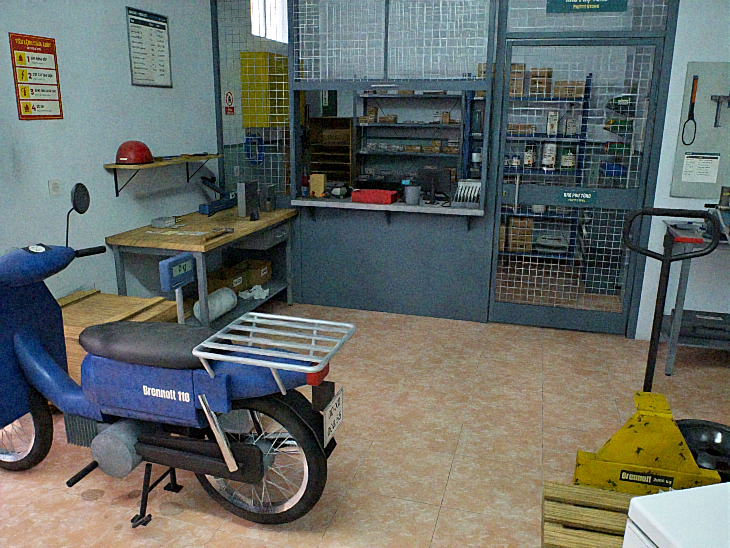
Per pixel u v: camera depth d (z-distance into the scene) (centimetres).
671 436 225.5
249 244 432.8
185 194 437.4
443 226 439.8
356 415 310.5
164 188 411.7
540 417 309.7
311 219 468.8
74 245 334.0
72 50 318.9
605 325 423.0
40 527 222.2
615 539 203.3
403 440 287.1
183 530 222.7
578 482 240.6
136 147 350.1
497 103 404.9
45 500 238.0
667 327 379.9
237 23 487.4
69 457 268.5
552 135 580.3
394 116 644.7
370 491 247.9
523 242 620.0
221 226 394.4
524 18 601.3
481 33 616.8
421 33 634.1
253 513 219.9
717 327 357.0
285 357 185.0
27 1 287.2
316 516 232.0
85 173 337.3
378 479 256.2
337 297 479.9
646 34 368.4
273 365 179.1
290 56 419.2
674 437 225.3
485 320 447.2
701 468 230.3
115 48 351.3
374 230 456.1
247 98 458.0
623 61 585.3
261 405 205.6
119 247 360.3
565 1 375.8
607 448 234.2
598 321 423.7
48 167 310.7
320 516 232.0
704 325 358.9
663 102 375.4
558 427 299.8
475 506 238.7
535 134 584.7
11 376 229.9
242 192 424.8
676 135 378.1
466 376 357.8
